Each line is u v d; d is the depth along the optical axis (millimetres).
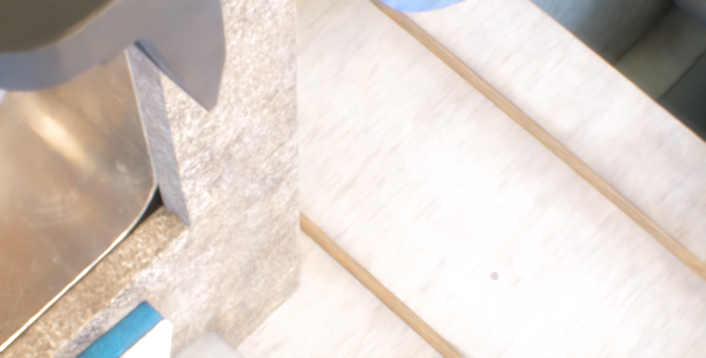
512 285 2467
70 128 1096
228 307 1334
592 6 5725
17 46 96
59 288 1085
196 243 1141
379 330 2433
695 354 2427
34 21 97
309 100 2591
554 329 2439
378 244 2491
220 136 1023
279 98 1061
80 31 97
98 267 1093
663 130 2583
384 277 2468
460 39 2644
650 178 2547
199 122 975
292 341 2423
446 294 2459
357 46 2634
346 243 2490
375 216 2510
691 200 2533
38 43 96
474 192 2530
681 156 2565
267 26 951
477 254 2487
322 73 2612
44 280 1086
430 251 2488
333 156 2551
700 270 2419
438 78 2613
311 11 2659
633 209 2456
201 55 162
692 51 6968
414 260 2481
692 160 2562
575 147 2567
